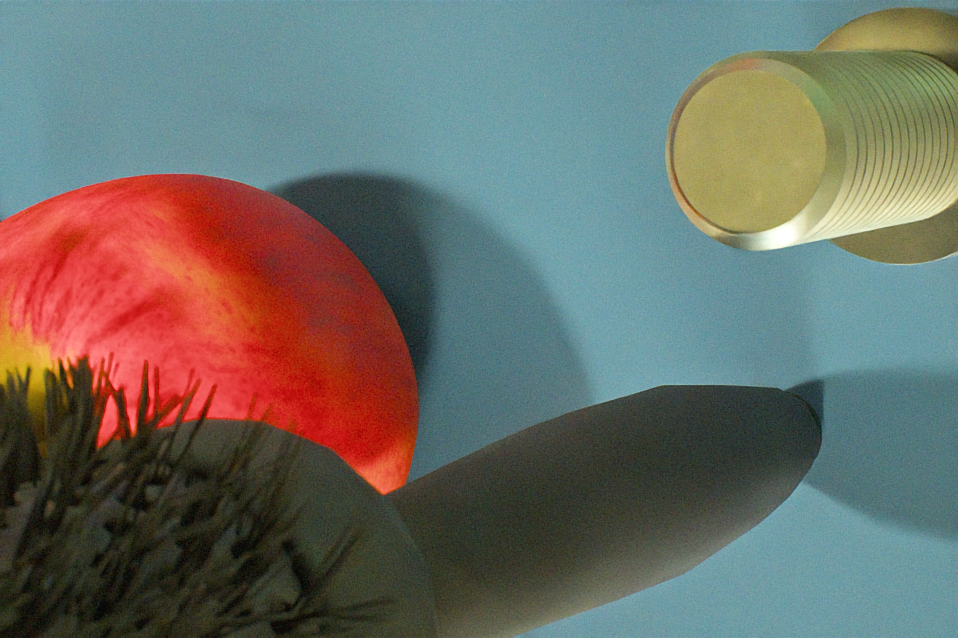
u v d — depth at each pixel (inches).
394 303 12.28
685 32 11.18
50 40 13.39
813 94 8.17
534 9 11.62
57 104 13.42
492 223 11.89
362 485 6.70
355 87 12.27
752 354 11.17
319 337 10.80
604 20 11.41
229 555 6.11
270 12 12.52
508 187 11.81
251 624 5.62
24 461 6.51
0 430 5.94
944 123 9.14
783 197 8.26
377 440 11.00
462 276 12.03
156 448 5.84
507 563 7.85
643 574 8.82
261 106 12.62
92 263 10.64
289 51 12.48
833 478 11.01
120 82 13.15
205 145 12.86
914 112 8.89
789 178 8.23
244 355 10.48
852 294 10.85
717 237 8.48
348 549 6.09
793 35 10.87
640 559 8.72
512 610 7.95
